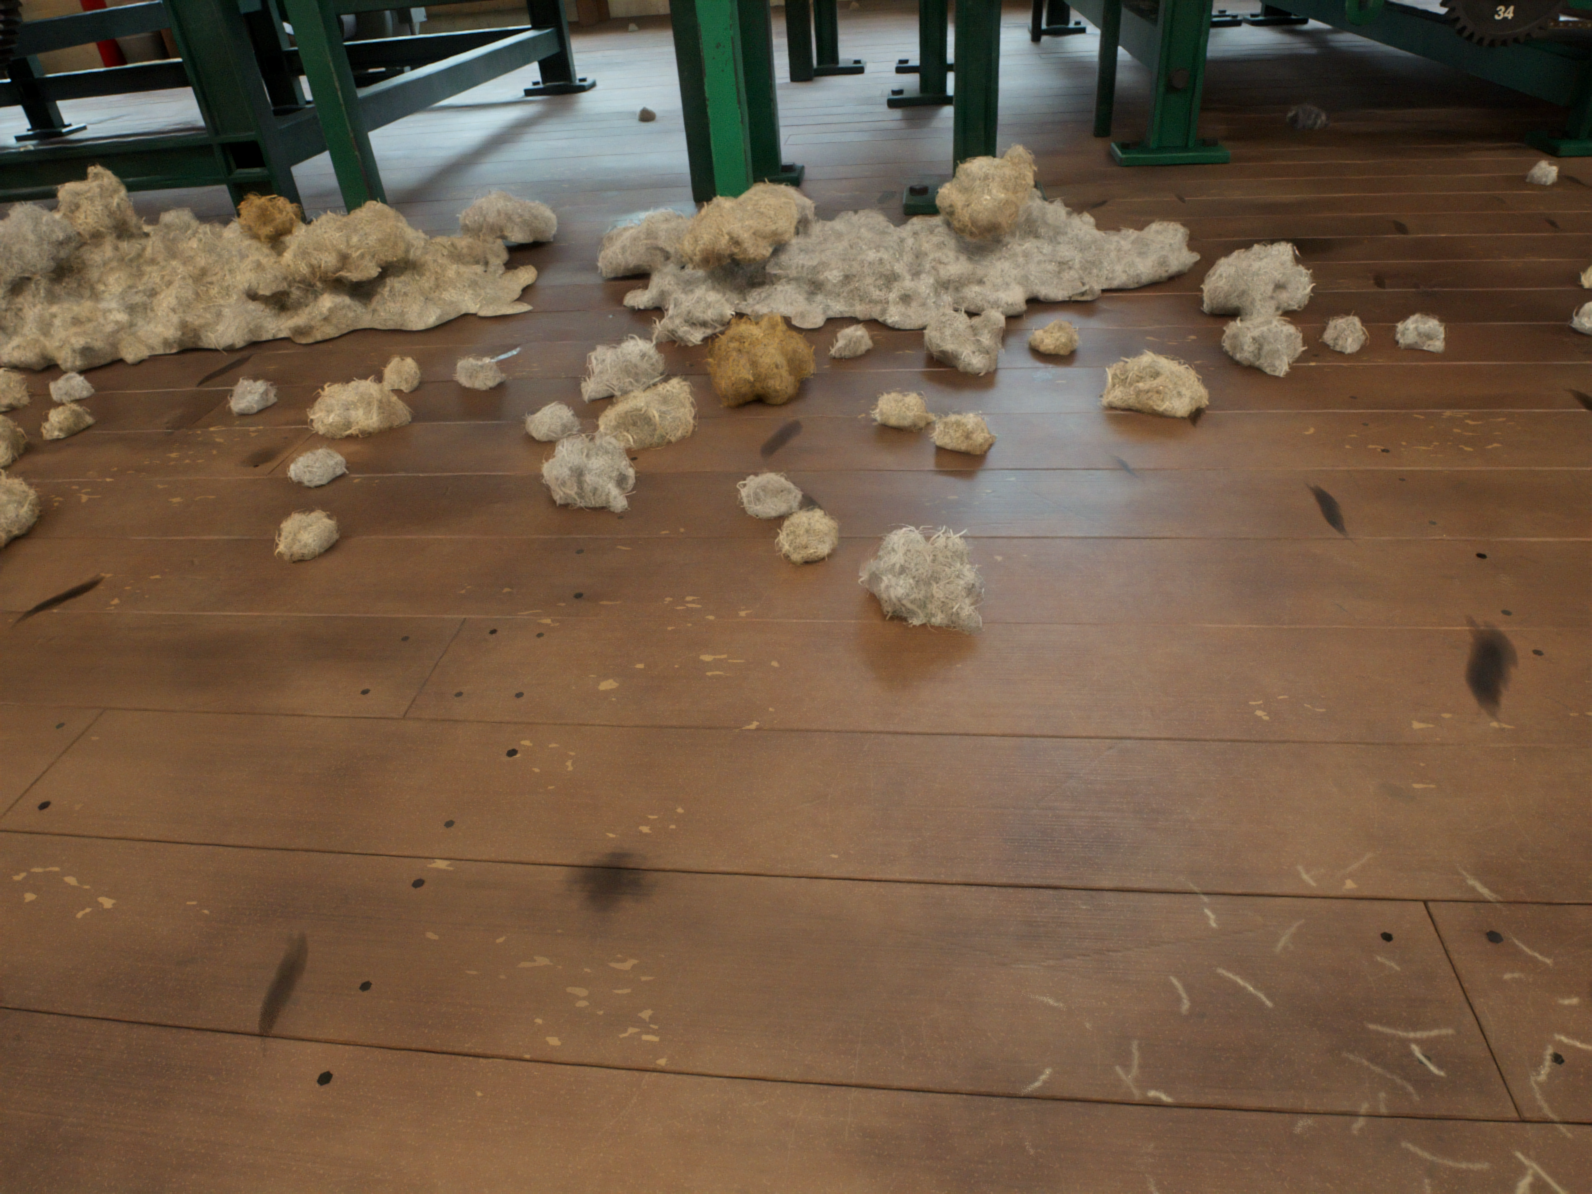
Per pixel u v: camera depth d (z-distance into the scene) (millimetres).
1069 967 420
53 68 5132
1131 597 632
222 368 1099
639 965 436
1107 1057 386
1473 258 1117
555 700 588
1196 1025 394
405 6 1430
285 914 471
